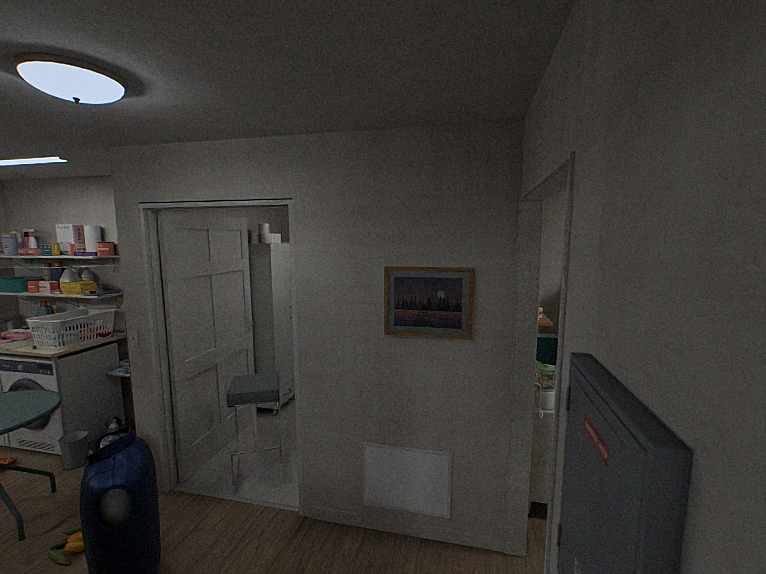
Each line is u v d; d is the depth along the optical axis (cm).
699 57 41.4
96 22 103.5
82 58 123.9
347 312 220.4
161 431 263.1
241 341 349.6
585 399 65.3
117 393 357.2
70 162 288.6
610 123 67.9
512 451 207.1
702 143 40.4
